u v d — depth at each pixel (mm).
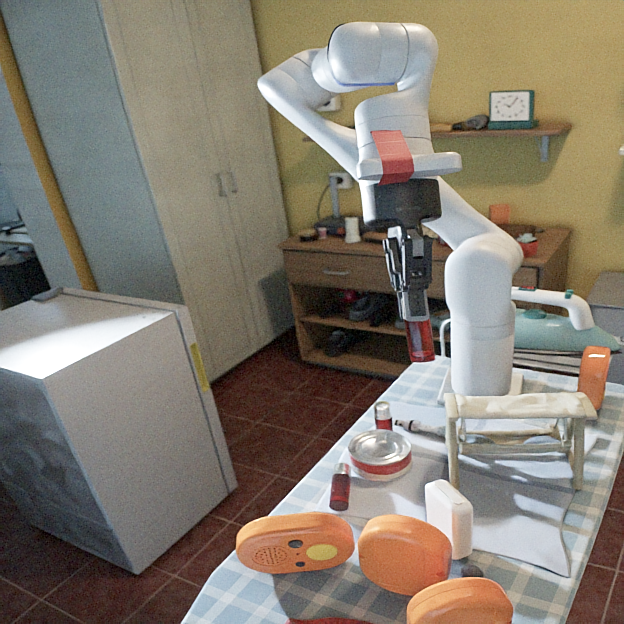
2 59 2030
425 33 583
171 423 1659
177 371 1636
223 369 2618
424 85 584
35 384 1314
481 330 918
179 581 1650
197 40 2125
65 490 1580
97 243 2391
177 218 2212
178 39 2051
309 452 2149
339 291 2667
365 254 2200
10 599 1623
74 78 1975
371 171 542
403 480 838
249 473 2071
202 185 2290
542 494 785
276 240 2767
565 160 2097
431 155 542
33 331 1543
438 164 540
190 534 1823
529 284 1961
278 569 693
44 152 2248
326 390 2539
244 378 2707
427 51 582
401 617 628
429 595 531
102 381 1427
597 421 923
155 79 2006
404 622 621
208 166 2296
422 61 585
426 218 594
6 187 3766
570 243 2247
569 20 1847
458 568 684
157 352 1558
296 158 2623
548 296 1116
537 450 794
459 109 2178
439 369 1119
